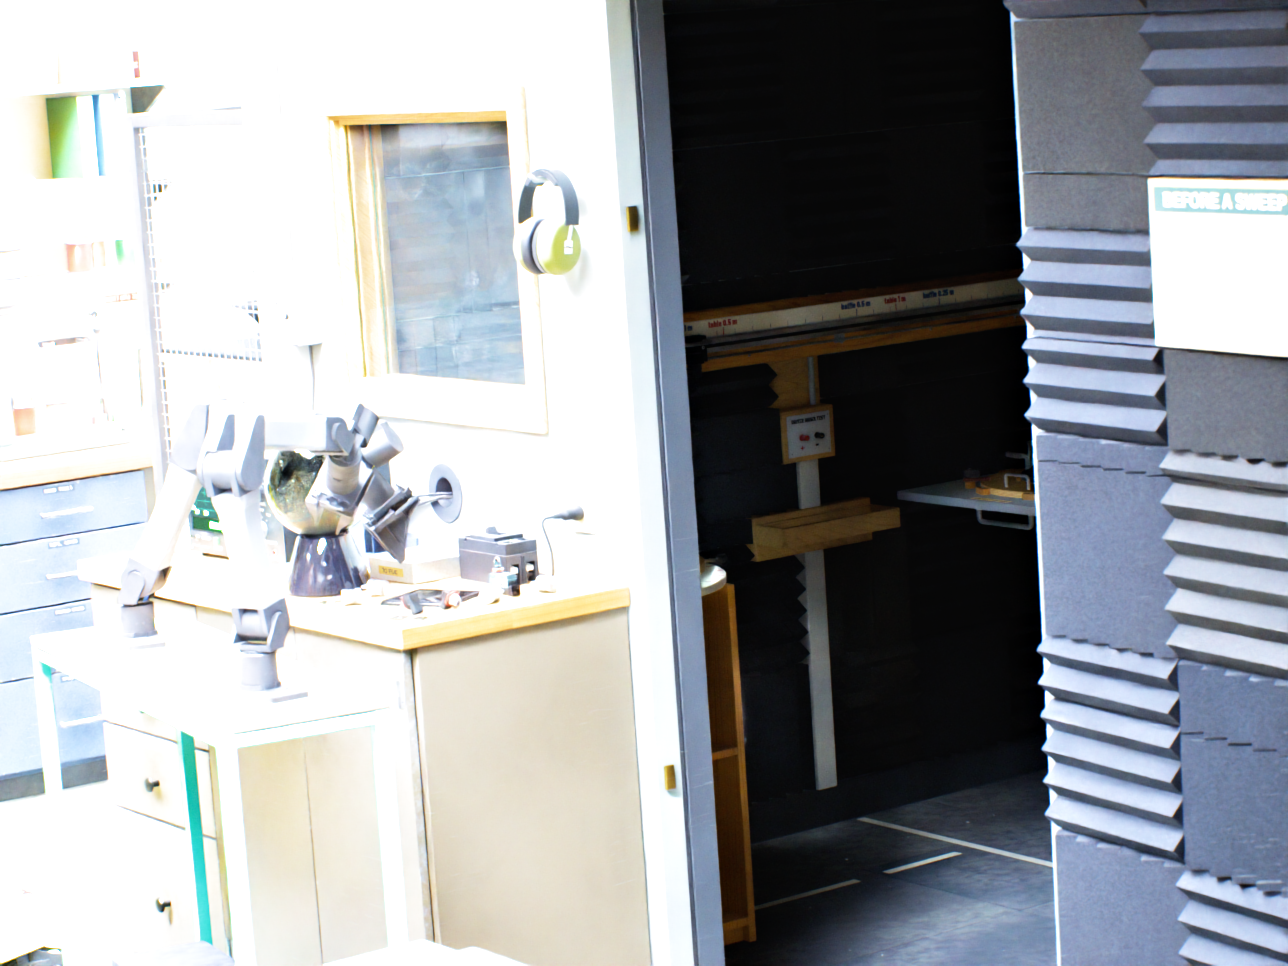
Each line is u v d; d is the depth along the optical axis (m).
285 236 6.480
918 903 6.848
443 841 5.583
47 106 8.947
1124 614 4.620
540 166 5.814
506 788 5.653
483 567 5.877
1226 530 4.409
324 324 6.494
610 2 5.597
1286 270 4.209
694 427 7.216
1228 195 4.288
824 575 7.455
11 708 8.289
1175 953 4.604
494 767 5.635
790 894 6.986
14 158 8.952
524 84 5.818
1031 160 4.660
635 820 5.824
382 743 5.202
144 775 6.380
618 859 5.808
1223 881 4.506
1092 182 4.537
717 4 7.153
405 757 5.568
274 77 6.437
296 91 6.458
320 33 6.355
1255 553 4.332
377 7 6.176
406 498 5.747
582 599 5.706
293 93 6.468
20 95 8.948
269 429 5.275
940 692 7.708
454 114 6.010
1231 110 4.269
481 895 5.639
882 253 7.496
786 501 7.411
